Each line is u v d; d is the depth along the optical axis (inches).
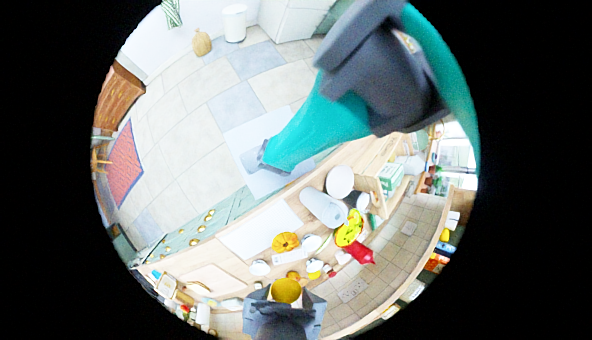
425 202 16.77
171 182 41.56
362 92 2.60
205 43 36.06
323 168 18.90
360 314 5.49
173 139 41.78
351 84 2.35
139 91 29.11
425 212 14.88
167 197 40.47
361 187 18.59
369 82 2.13
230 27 35.00
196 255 13.67
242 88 49.34
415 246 10.98
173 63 38.28
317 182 18.68
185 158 43.63
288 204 17.61
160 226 37.66
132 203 31.40
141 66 20.95
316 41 58.54
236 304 12.34
